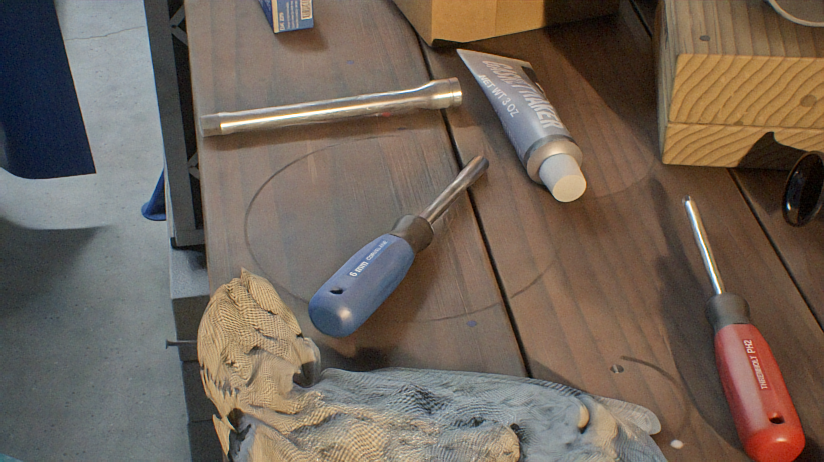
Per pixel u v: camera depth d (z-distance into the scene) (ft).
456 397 2.147
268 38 3.044
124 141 8.151
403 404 2.108
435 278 2.419
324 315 2.240
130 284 7.161
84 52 8.910
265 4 3.089
